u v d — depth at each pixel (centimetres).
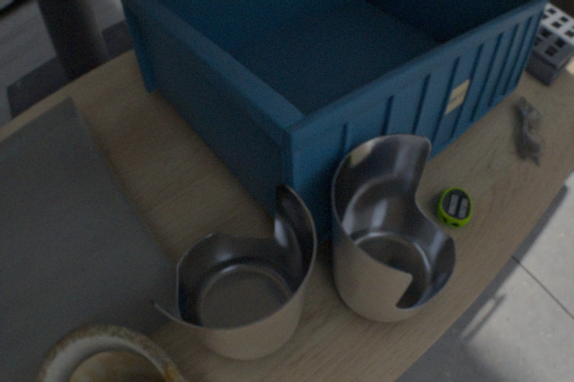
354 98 30.7
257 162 42.1
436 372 54.7
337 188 34.8
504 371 53.4
